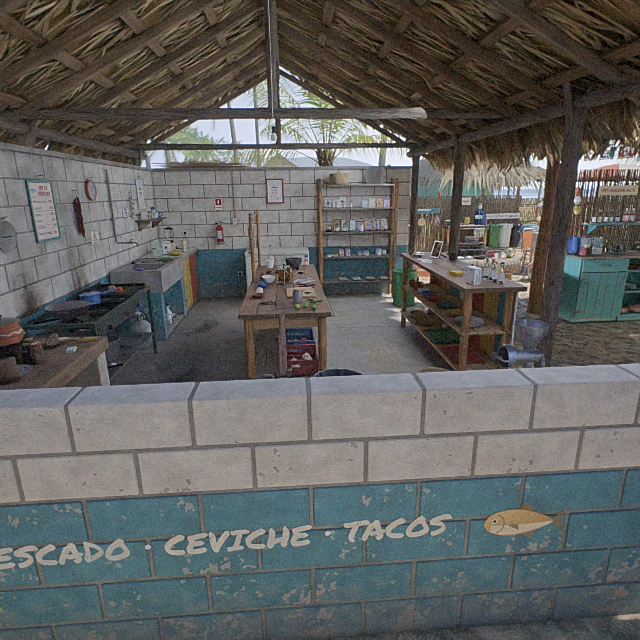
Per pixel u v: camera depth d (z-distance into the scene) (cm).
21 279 351.1
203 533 160.3
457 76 404.4
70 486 151.4
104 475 151.2
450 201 1287.6
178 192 708.7
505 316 373.8
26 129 394.3
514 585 178.0
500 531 169.8
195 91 582.2
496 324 396.8
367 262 761.7
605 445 162.6
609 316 592.3
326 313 339.9
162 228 721.6
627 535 175.1
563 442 161.0
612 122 334.2
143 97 519.3
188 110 402.1
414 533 167.1
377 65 463.1
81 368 292.3
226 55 514.7
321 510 161.6
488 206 1267.6
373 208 700.8
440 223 1271.8
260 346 440.2
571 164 328.3
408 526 166.0
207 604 169.5
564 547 174.8
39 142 463.3
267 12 385.4
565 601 182.5
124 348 445.4
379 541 167.4
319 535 164.4
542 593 180.4
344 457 156.1
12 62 339.3
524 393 154.1
